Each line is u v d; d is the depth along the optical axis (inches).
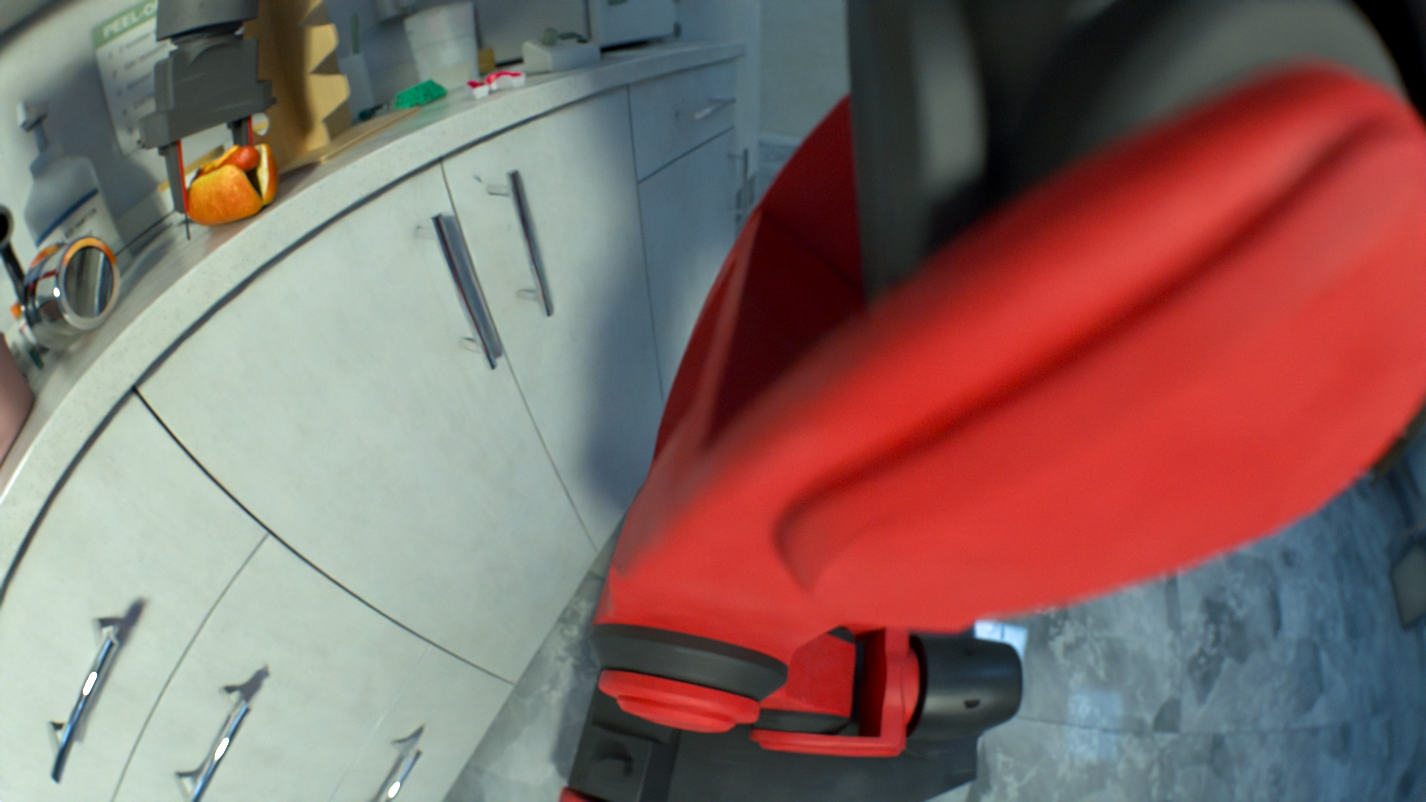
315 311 10.60
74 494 3.46
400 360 14.29
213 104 6.19
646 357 33.04
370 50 20.90
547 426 24.14
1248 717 16.85
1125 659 26.77
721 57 27.24
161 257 8.01
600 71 17.72
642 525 4.45
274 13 8.28
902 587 2.62
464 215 15.08
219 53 5.48
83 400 3.63
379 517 14.61
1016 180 2.17
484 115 13.32
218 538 8.13
